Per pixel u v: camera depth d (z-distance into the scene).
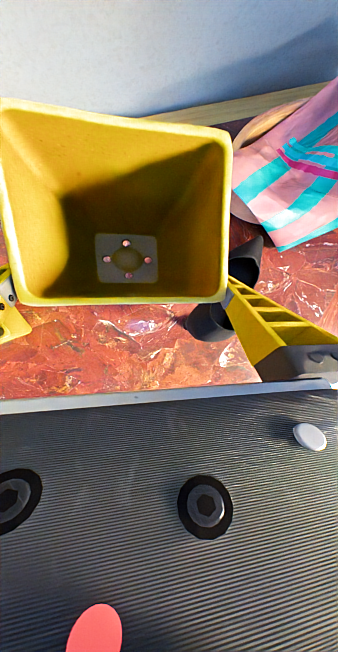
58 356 0.304
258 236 0.313
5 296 0.075
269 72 0.331
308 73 0.354
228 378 0.343
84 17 0.214
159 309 0.323
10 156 0.074
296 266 0.354
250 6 0.247
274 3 0.251
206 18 0.245
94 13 0.214
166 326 0.325
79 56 0.242
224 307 0.096
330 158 0.272
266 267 0.346
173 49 0.263
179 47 0.263
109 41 0.238
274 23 0.270
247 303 0.082
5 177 0.070
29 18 0.204
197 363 0.335
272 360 0.066
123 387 0.319
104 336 0.312
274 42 0.292
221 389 0.053
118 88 0.286
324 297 0.364
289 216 0.274
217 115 0.327
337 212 0.279
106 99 0.295
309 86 0.347
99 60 0.251
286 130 0.285
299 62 0.331
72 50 0.235
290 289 0.354
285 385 0.057
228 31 0.263
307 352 0.062
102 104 0.299
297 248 0.353
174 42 0.257
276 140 0.290
